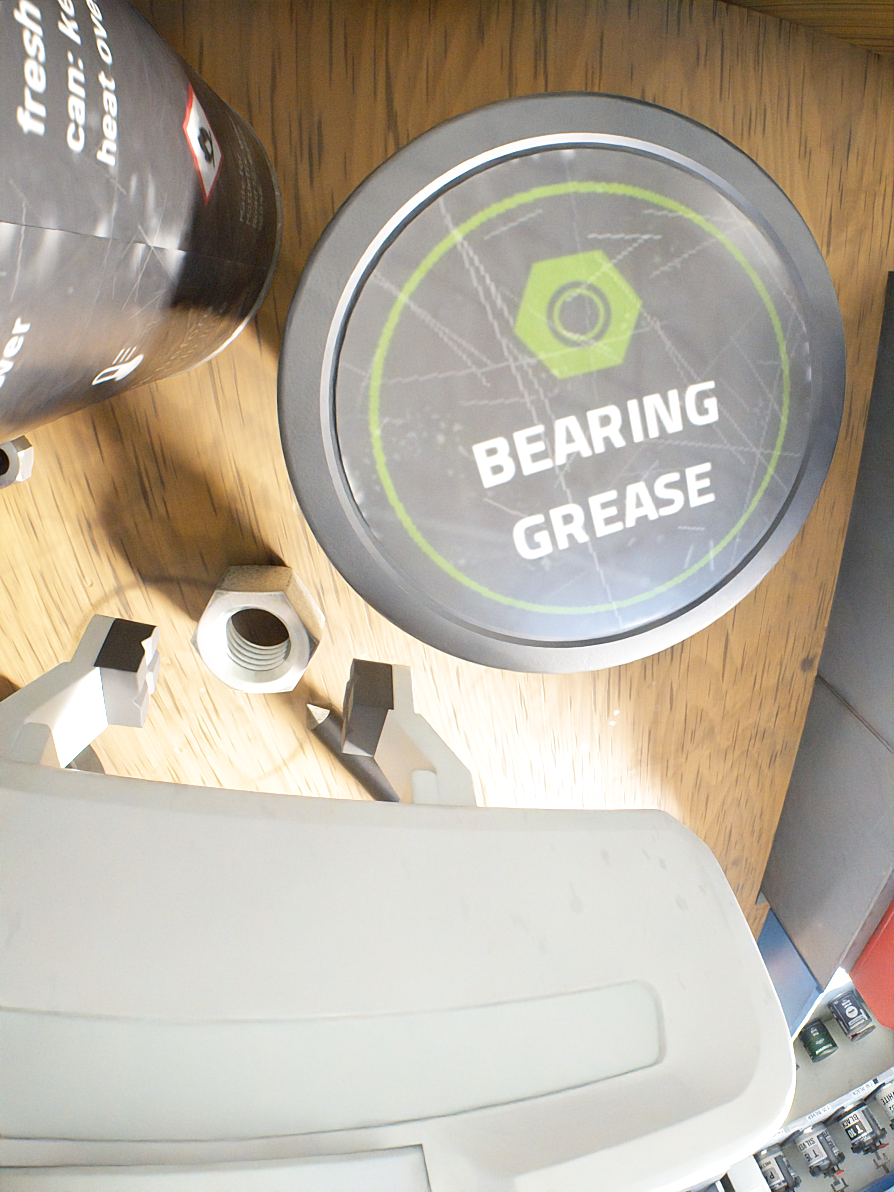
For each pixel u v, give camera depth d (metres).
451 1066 0.070
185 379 0.101
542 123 0.057
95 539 0.108
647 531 0.094
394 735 0.123
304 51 0.076
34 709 0.073
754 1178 1.216
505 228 0.063
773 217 0.073
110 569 0.113
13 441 0.085
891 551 0.178
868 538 0.187
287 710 0.152
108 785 0.068
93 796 0.065
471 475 0.078
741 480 0.095
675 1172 0.062
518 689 0.180
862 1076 1.751
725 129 0.115
